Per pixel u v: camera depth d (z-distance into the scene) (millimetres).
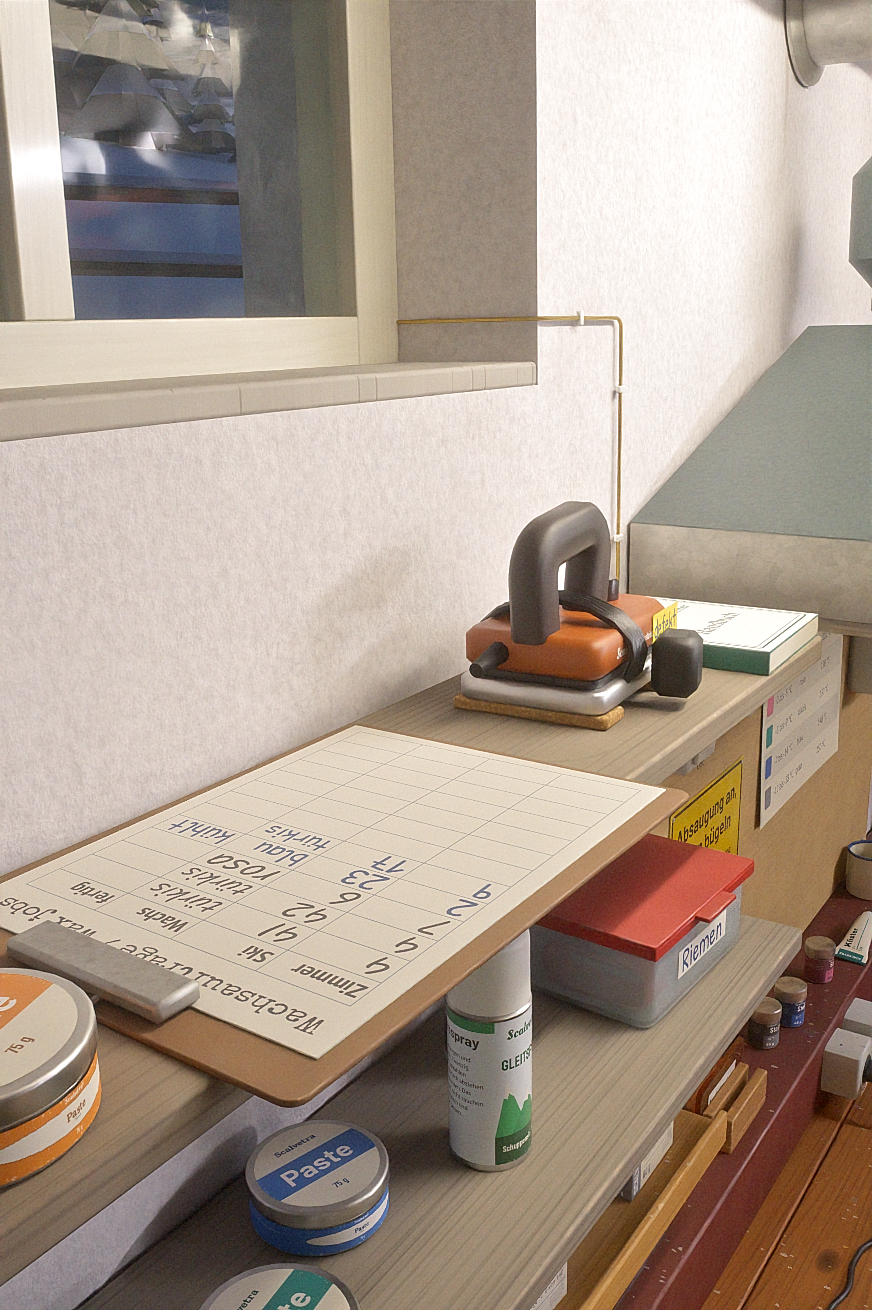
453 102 908
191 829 600
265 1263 665
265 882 541
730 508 1061
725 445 1147
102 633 597
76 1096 368
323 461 722
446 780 658
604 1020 896
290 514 704
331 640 752
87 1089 375
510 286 917
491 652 753
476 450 863
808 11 1262
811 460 1087
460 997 712
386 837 586
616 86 968
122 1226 662
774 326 1352
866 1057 1476
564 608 822
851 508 1013
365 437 754
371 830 595
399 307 978
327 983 455
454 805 623
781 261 1345
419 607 829
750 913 1493
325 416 718
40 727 572
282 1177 687
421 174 938
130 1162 376
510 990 707
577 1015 904
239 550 672
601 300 994
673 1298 1110
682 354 1146
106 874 552
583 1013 906
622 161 994
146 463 606
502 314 927
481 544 886
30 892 535
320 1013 435
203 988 454
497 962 699
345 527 749
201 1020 434
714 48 1120
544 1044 868
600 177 965
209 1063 408
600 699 742
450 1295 640
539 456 941
